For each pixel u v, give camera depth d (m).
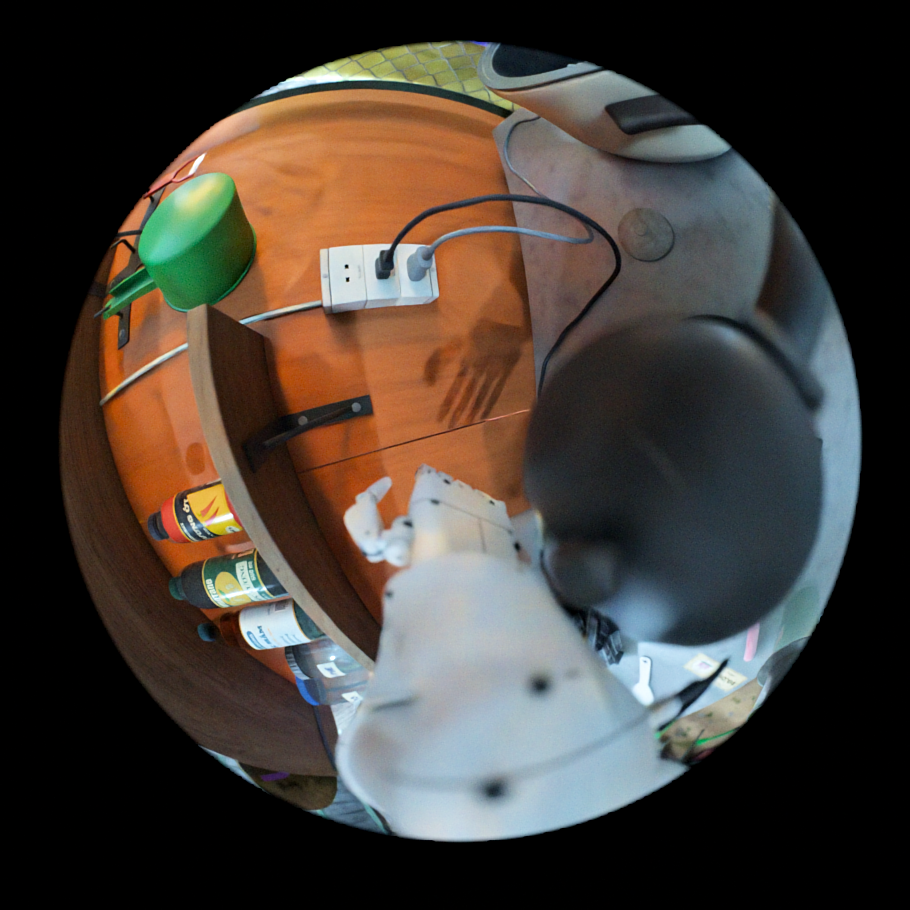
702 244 0.088
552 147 0.140
